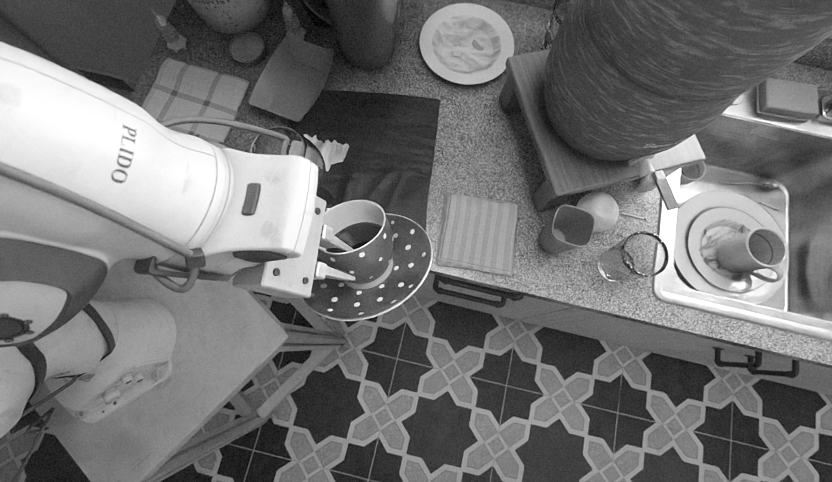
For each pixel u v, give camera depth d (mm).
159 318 759
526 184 807
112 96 228
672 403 1571
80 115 204
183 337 784
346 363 1570
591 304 753
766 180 1004
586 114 575
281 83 843
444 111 841
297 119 823
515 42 887
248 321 795
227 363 775
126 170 219
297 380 1419
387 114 834
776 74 887
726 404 1576
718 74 434
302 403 1530
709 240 959
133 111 233
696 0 380
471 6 883
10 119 182
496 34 873
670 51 428
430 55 852
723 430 1553
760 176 1010
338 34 781
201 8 802
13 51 196
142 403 753
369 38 765
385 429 1517
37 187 190
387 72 859
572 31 548
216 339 785
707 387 1589
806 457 1538
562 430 1535
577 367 1593
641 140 571
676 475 1509
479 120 838
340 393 1543
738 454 1533
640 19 426
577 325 1299
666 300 755
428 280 1138
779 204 997
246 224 263
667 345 1261
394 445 1505
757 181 1010
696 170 974
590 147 636
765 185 1005
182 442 764
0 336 244
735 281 924
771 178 1008
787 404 1583
